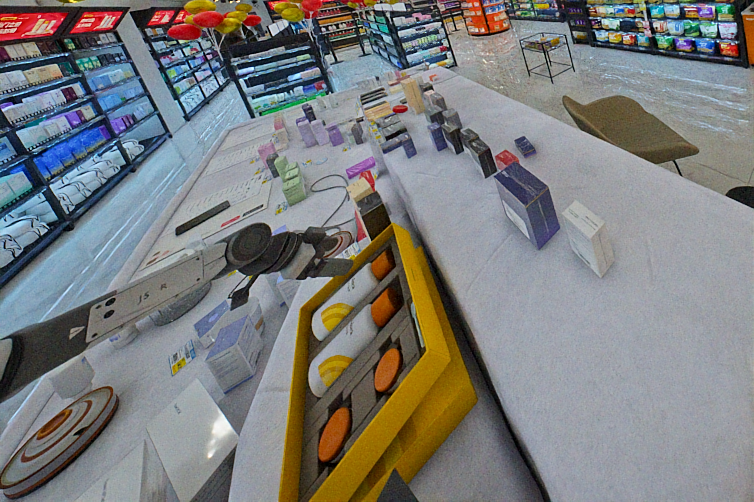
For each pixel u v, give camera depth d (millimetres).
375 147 1481
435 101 1196
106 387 607
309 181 1277
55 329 306
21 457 516
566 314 444
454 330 541
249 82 3292
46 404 620
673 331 405
